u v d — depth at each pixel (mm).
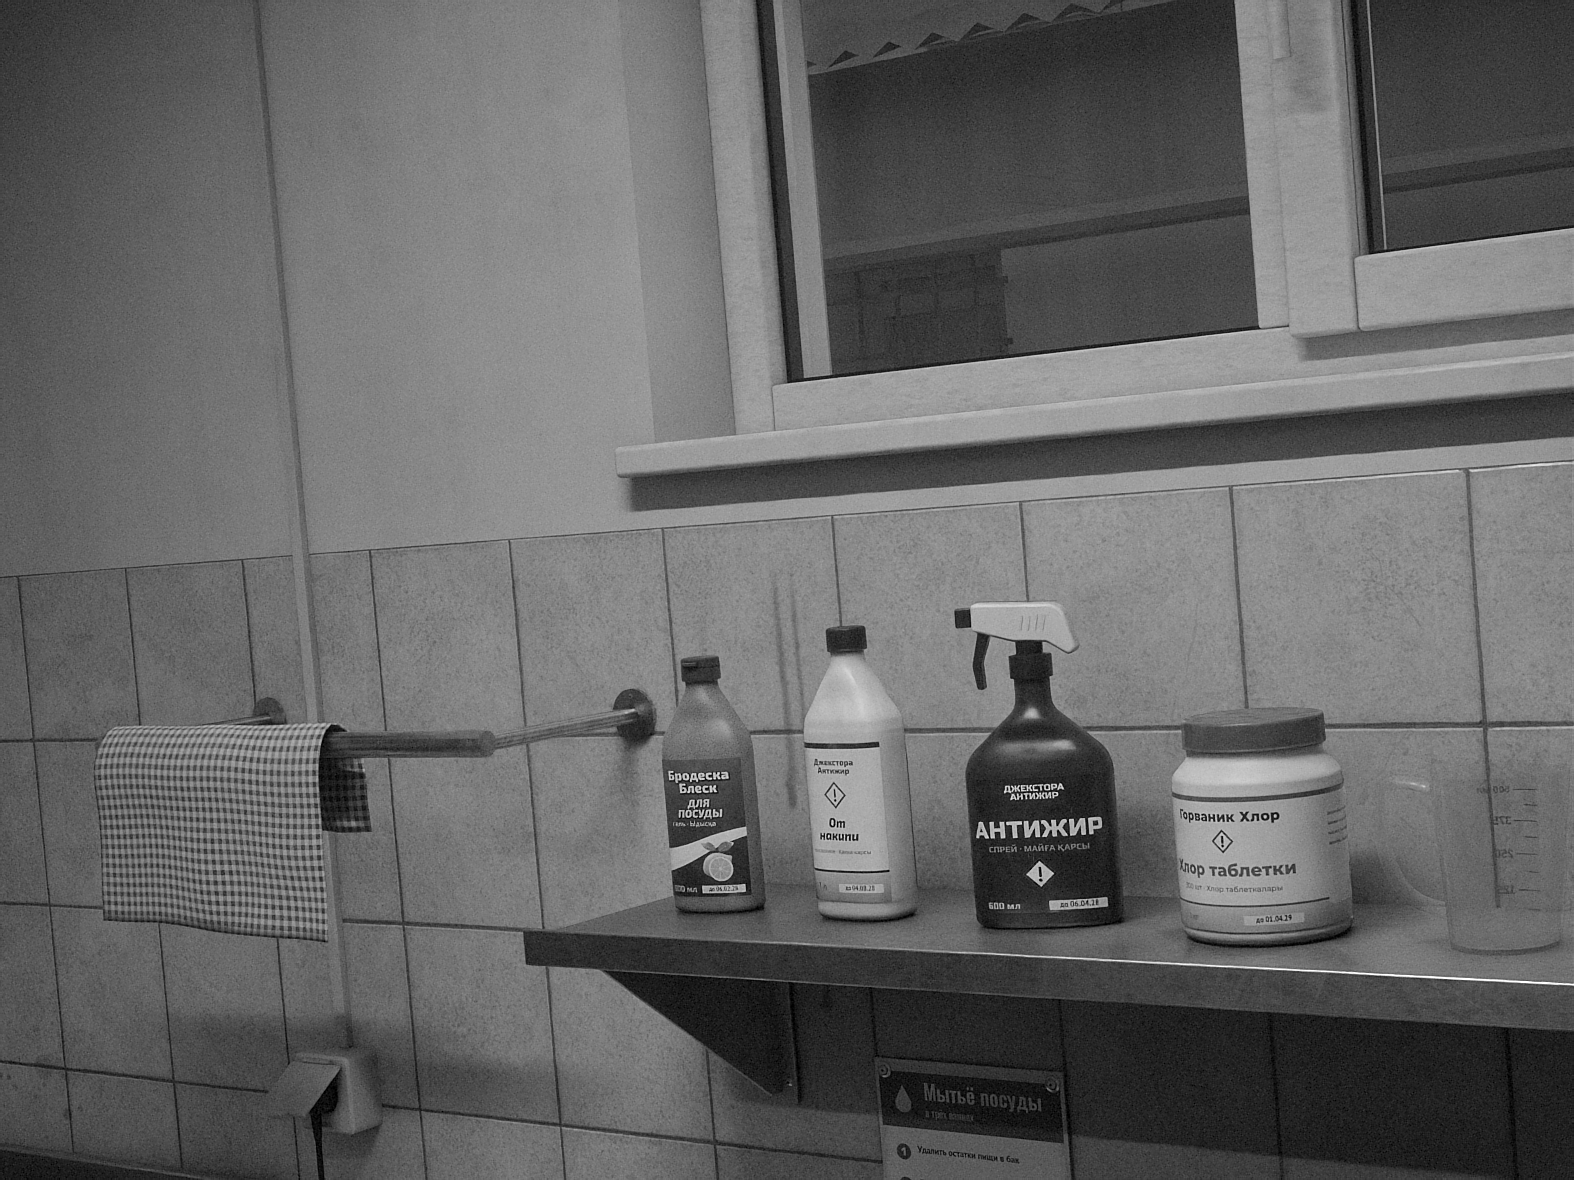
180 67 2728
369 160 2570
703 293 2447
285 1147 2776
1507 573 1895
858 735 2063
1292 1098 2039
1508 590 1896
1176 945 1867
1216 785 1835
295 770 2351
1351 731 1981
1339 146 2054
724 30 2442
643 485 2390
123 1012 2925
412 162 2534
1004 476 2151
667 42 2417
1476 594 1911
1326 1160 2026
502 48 2449
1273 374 2130
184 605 2800
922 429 2161
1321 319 2076
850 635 2082
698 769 2176
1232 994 1739
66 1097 3003
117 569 2863
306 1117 2686
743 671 2338
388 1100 2672
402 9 2524
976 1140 2222
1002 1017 2199
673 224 2413
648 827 2423
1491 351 2015
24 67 2886
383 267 2571
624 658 2423
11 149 2912
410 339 2557
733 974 2003
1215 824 1837
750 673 2333
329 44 2590
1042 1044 2177
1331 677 1987
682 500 2364
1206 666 2052
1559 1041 1902
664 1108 2441
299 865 2360
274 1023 2770
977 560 2174
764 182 2452
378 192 2566
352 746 2324
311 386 2649
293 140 2633
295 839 2359
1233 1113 2072
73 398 2884
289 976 2748
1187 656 2061
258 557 2720
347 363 2614
